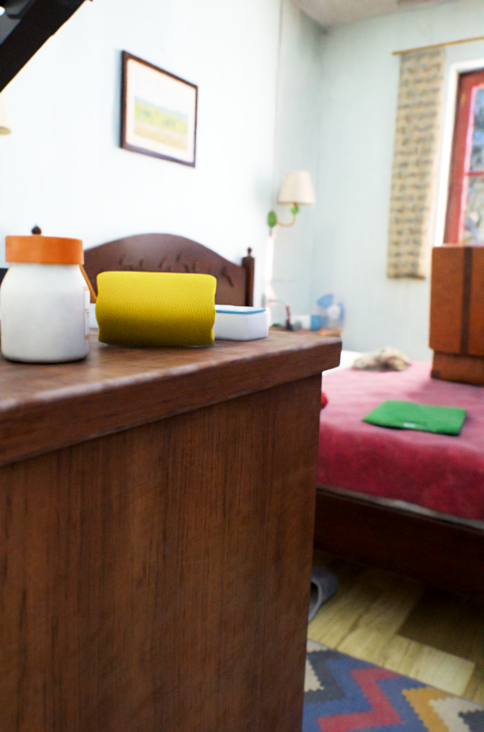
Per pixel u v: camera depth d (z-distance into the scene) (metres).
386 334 3.715
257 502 0.477
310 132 3.733
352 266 3.788
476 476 1.322
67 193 2.211
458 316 2.131
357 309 3.800
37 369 0.334
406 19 3.440
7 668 0.287
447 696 1.305
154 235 2.545
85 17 2.185
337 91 3.713
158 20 2.500
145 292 0.431
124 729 0.367
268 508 0.494
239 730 0.496
